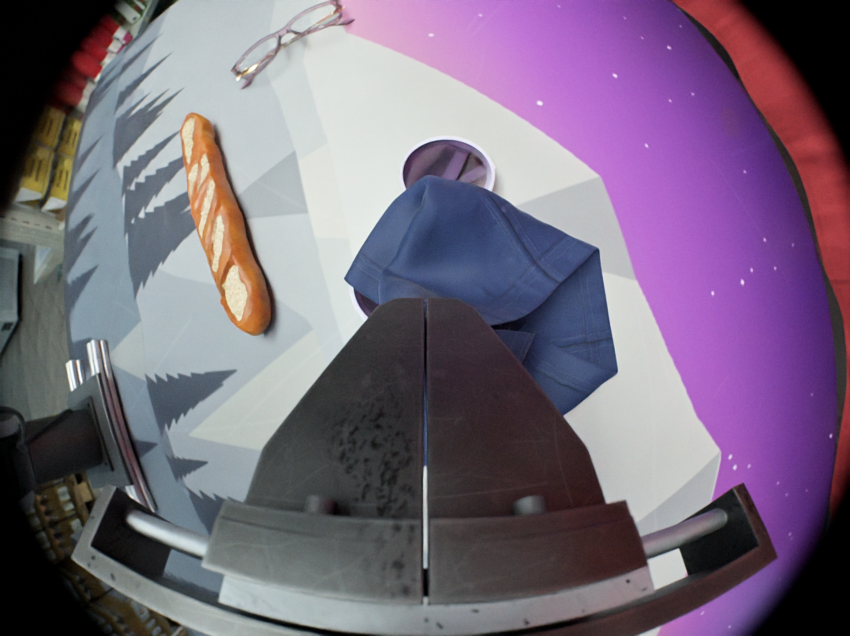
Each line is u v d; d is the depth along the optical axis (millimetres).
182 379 221
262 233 214
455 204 158
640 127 185
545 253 177
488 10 199
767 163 169
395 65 206
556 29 193
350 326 205
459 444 58
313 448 56
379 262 180
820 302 160
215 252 192
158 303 226
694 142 180
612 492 185
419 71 204
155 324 226
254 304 190
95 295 241
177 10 253
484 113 198
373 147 206
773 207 169
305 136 212
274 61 220
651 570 177
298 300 210
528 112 195
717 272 178
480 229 169
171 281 224
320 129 211
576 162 191
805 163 149
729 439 174
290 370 209
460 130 200
